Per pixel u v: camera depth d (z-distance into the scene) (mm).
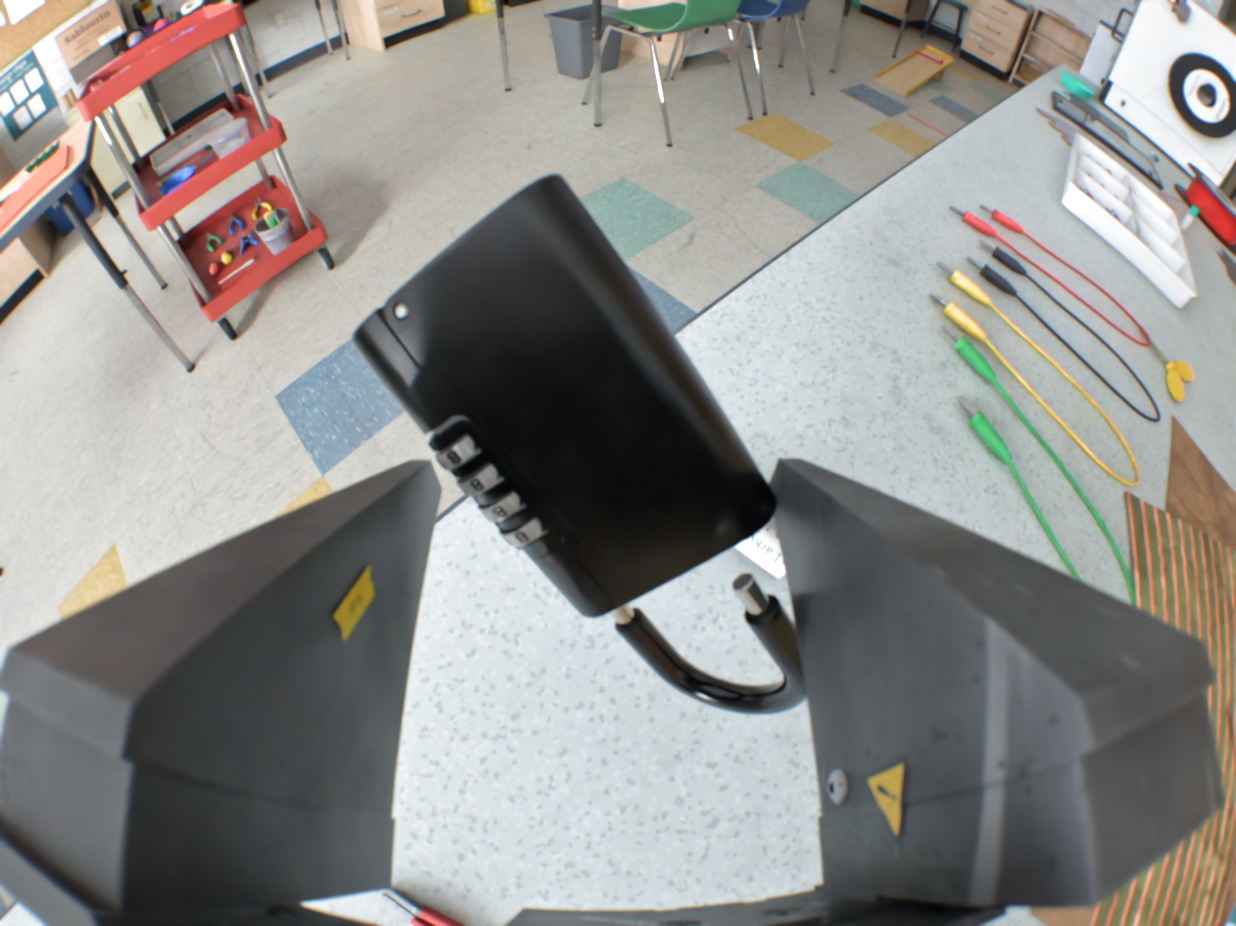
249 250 1306
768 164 1649
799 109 1915
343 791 62
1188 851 105
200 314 1337
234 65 2133
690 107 1861
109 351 1292
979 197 350
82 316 1402
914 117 2015
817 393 245
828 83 2122
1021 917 121
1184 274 316
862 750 66
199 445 1109
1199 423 245
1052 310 286
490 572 204
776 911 61
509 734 175
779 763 169
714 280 1343
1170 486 217
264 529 69
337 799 60
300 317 1301
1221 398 260
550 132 1738
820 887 70
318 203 1575
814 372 251
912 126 1953
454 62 2194
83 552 955
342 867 56
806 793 163
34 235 1509
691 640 192
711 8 1332
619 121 1781
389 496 91
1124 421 242
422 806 160
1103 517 211
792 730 174
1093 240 345
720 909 67
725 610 197
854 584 76
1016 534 209
